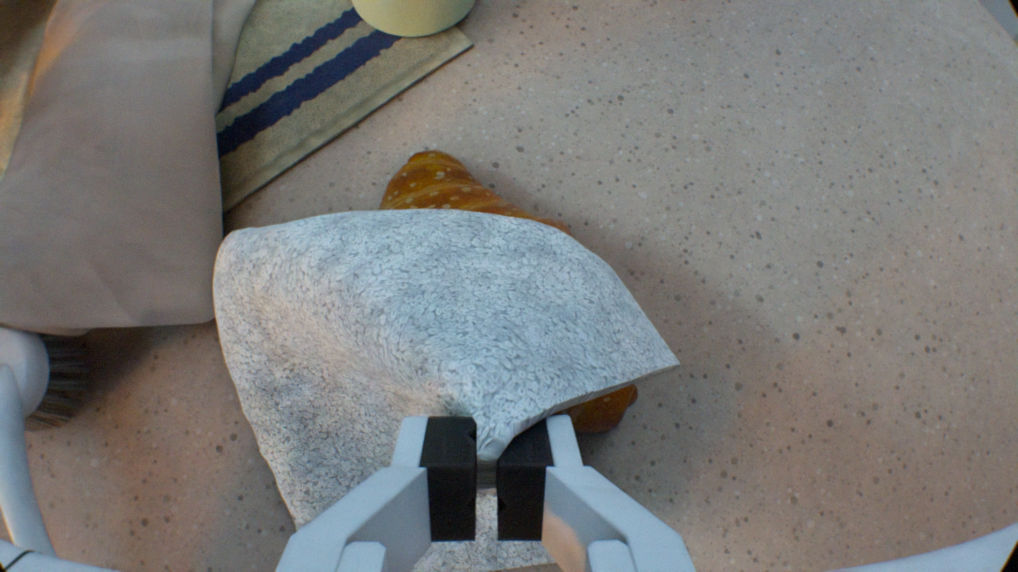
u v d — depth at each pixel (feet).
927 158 0.805
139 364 0.660
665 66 0.833
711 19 0.870
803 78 0.841
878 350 0.701
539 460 0.276
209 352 0.669
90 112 0.664
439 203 0.603
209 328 0.679
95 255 0.617
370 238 0.452
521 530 0.288
